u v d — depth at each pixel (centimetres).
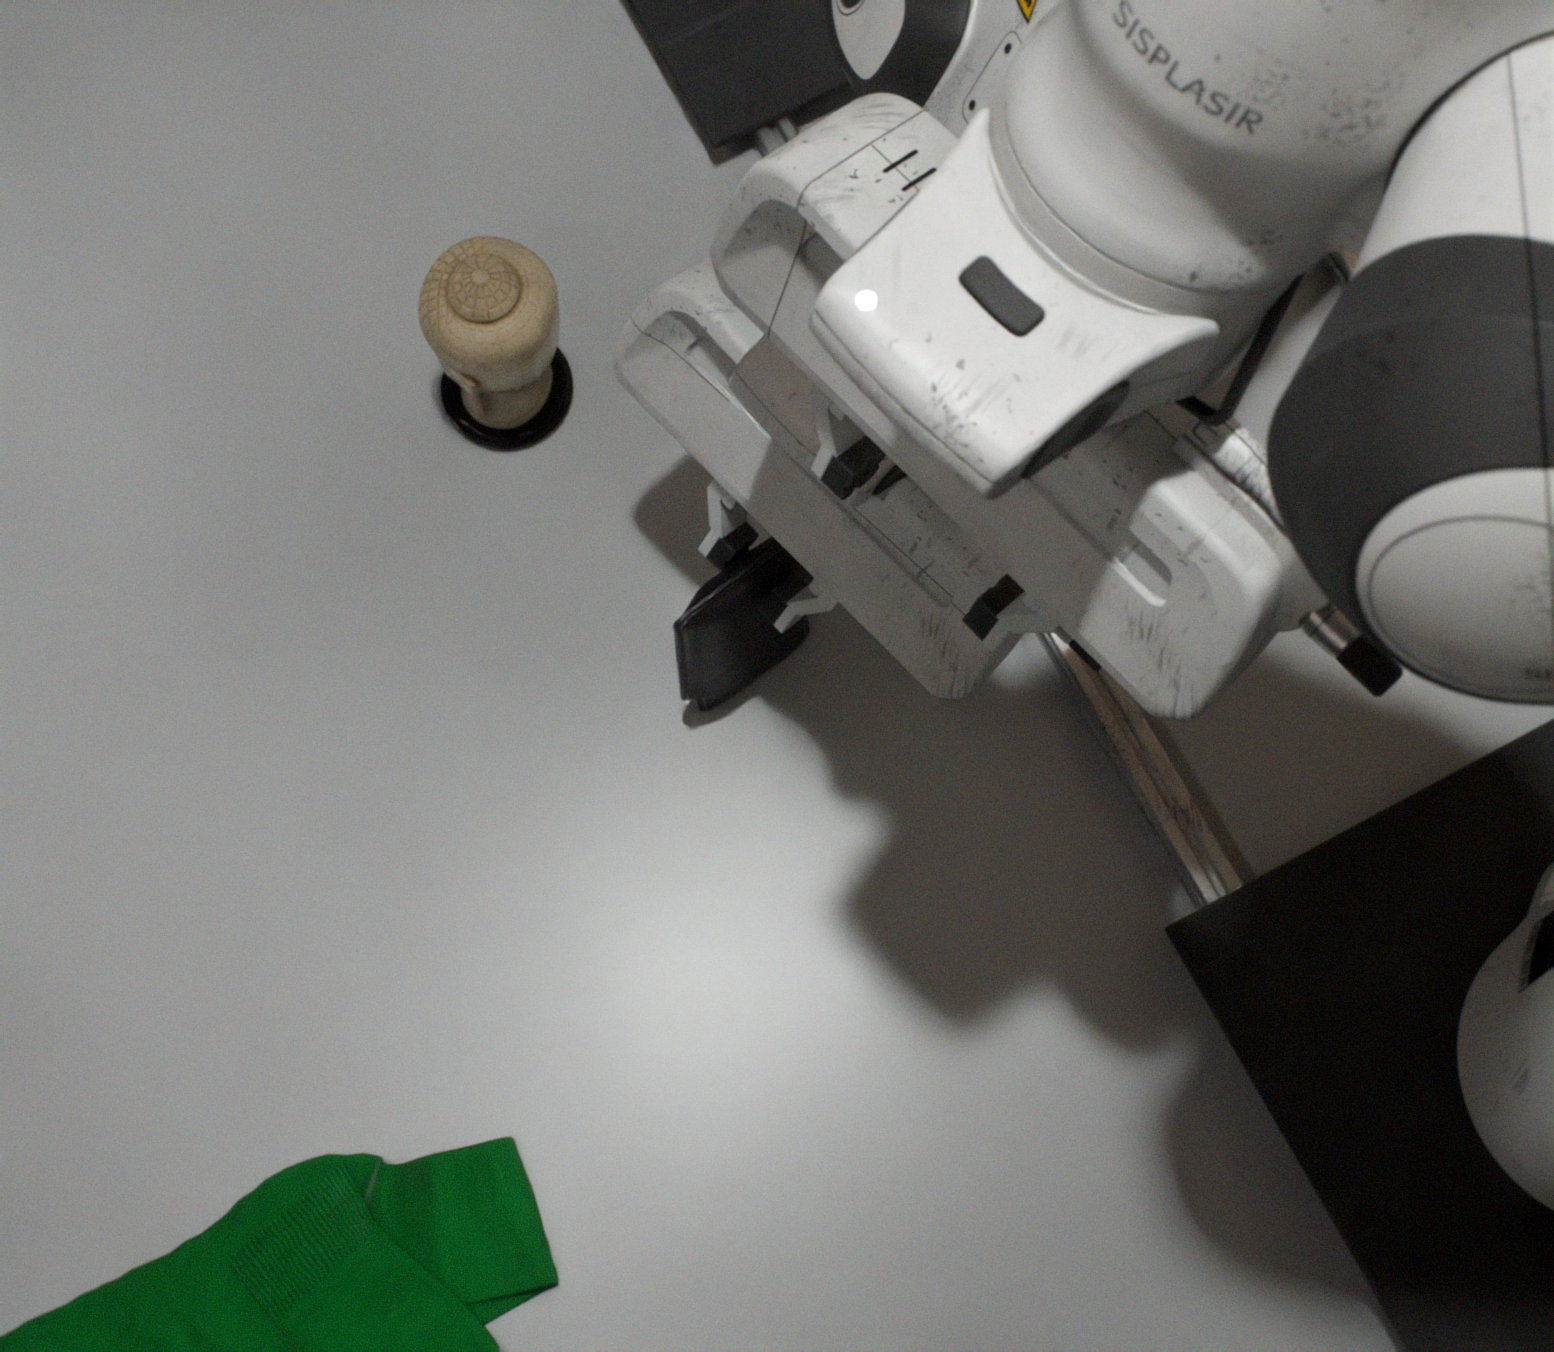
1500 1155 88.6
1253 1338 89.7
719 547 84.9
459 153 104.3
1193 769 96.2
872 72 68.4
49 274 102.5
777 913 94.4
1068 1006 93.4
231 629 97.8
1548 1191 87.6
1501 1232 88.3
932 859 95.1
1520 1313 87.5
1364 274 39.4
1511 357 35.1
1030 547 57.9
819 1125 92.0
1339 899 92.0
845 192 54.7
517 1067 92.6
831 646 97.7
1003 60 63.0
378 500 99.5
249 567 98.6
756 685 97.2
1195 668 55.8
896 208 54.9
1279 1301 90.1
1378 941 91.5
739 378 68.9
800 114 104.9
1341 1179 88.9
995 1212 91.0
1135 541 55.0
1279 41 39.9
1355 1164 89.0
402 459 100.0
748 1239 90.7
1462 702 97.1
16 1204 90.9
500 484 99.7
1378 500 37.1
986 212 47.4
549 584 98.4
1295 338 101.8
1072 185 45.5
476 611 98.0
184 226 103.2
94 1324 89.4
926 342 46.4
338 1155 91.4
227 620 97.9
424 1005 93.2
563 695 97.0
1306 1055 90.2
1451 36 39.8
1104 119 44.1
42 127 104.6
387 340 101.6
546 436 99.9
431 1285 89.0
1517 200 37.5
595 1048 92.8
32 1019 93.0
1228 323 47.7
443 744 96.4
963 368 46.3
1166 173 43.9
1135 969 93.8
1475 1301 87.6
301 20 106.2
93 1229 90.7
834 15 71.3
